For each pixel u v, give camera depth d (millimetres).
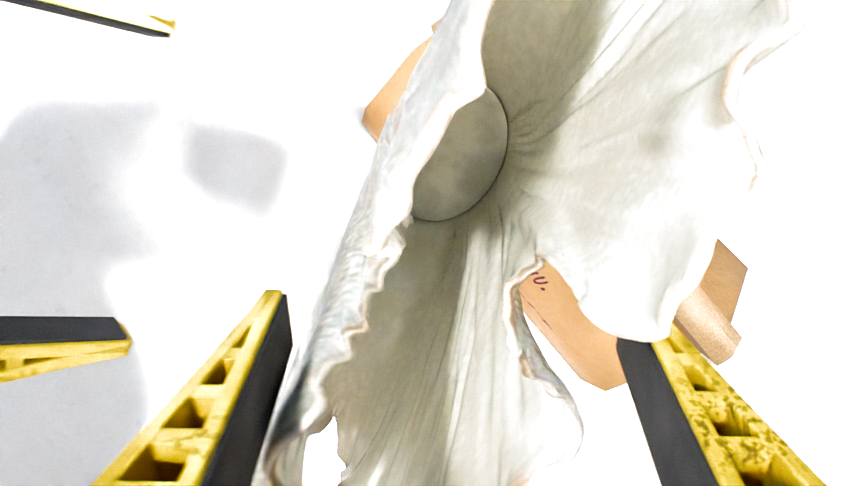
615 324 132
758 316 623
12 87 608
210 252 616
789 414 627
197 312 618
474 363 217
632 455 627
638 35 189
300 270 618
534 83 268
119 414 621
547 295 459
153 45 608
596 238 164
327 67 610
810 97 616
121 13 145
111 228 614
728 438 104
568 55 241
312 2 608
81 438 622
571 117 221
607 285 144
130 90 610
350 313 160
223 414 109
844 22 613
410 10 609
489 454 174
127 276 616
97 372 619
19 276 615
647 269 136
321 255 617
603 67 210
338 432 312
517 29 259
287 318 146
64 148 611
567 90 238
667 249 128
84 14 141
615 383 464
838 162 618
